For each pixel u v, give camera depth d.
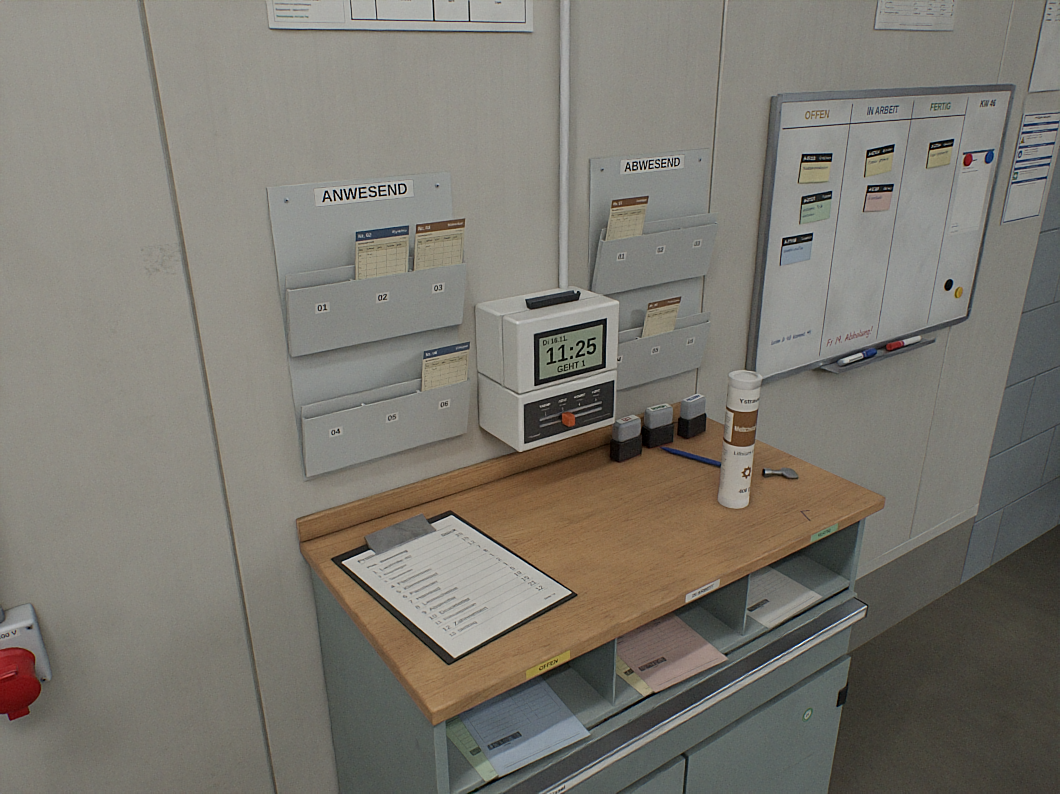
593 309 1.359
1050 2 2.081
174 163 1.061
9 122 0.950
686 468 1.548
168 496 1.192
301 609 1.381
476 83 1.265
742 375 1.353
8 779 1.188
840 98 1.721
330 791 1.542
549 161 1.384
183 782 1.355
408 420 1.344
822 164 1.753
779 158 1.676
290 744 1.455
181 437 1.176
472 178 1.312
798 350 1.913
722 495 1.413
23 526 1.093
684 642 1.353
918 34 1.831
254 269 1.161
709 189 1.615
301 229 1.175
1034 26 2.083
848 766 2.162
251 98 1.089
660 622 1.402
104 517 1.150
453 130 1.268
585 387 1.403
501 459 1.504
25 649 1.094
